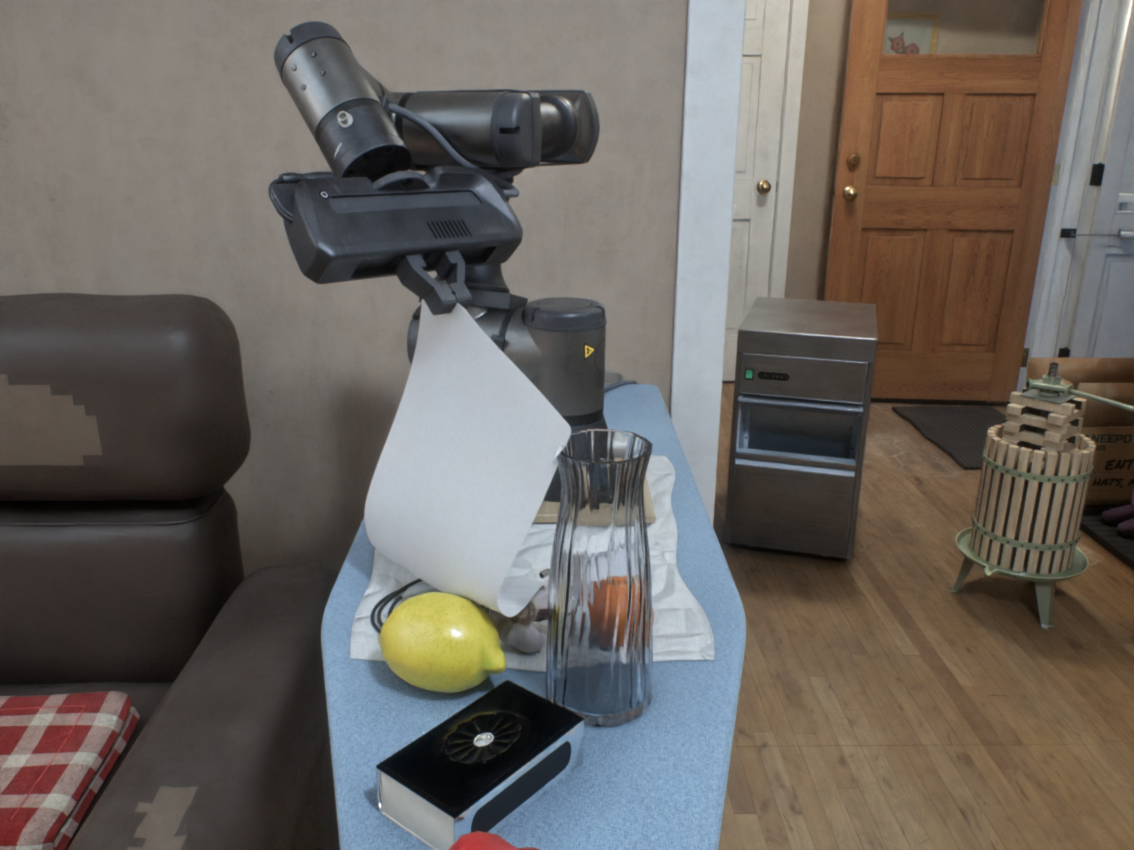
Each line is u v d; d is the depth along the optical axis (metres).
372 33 1.563
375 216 0.718
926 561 2.872
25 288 1.689
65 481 1.361
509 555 0.671
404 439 0.806
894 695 2.215
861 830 1.802
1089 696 2.216
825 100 4.285
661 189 1.653
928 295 4.229
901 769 1.968
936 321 4.275
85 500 1.409
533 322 0.999
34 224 1.653
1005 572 2.482
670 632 0.801
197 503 1.468
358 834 0.581
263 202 1.648
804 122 4.314
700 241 1.666
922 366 4.335
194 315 1.361
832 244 4.185
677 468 1.161
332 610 0.835
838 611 2.584
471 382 0.726
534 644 0.755
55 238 1.661
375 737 0.669
